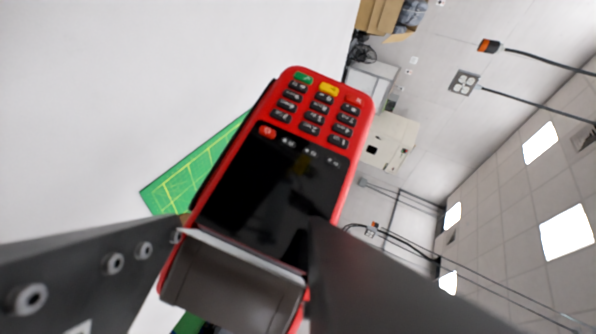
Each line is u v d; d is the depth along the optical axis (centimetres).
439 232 627.3
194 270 11.5
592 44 351.1
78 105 22.9
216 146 45.4
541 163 363.3
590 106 321.7
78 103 22.8
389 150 480.1
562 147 336.9
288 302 11.4
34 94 19.8
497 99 450.6
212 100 39.5
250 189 13.2
